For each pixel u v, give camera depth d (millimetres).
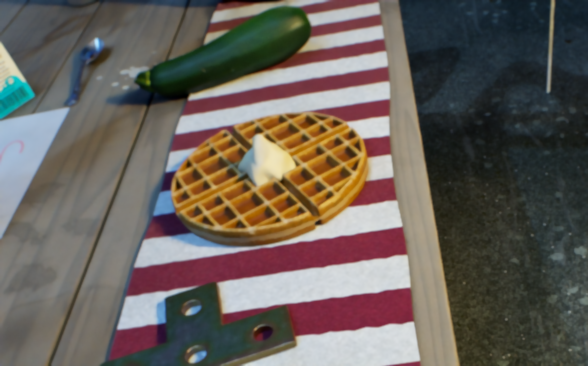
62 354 436
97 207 550
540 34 2213
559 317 1356
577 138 1775
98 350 434
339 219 486
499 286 1442
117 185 573
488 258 1508
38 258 513
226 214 490
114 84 708
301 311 426
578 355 1282
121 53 764
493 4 2427
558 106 1896
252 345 402
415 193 500
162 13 832
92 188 572
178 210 500
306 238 477
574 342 1306
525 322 1360
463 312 1405
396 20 715
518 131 1841
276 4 788
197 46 747
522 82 2019
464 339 1353
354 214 488
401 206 492
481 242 1549
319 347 402
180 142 599
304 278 447
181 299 441
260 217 482
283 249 472
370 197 499
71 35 830
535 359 1291
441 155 1817
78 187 576
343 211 492
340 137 531
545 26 2247
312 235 478
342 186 490
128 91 693
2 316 472
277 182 500
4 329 462
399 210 489
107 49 779
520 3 2399
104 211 545
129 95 686
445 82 2088
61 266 502
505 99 1966
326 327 413
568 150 1745
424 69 2166
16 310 474
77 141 634
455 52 2215
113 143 621
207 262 474
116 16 850
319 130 552
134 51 763
